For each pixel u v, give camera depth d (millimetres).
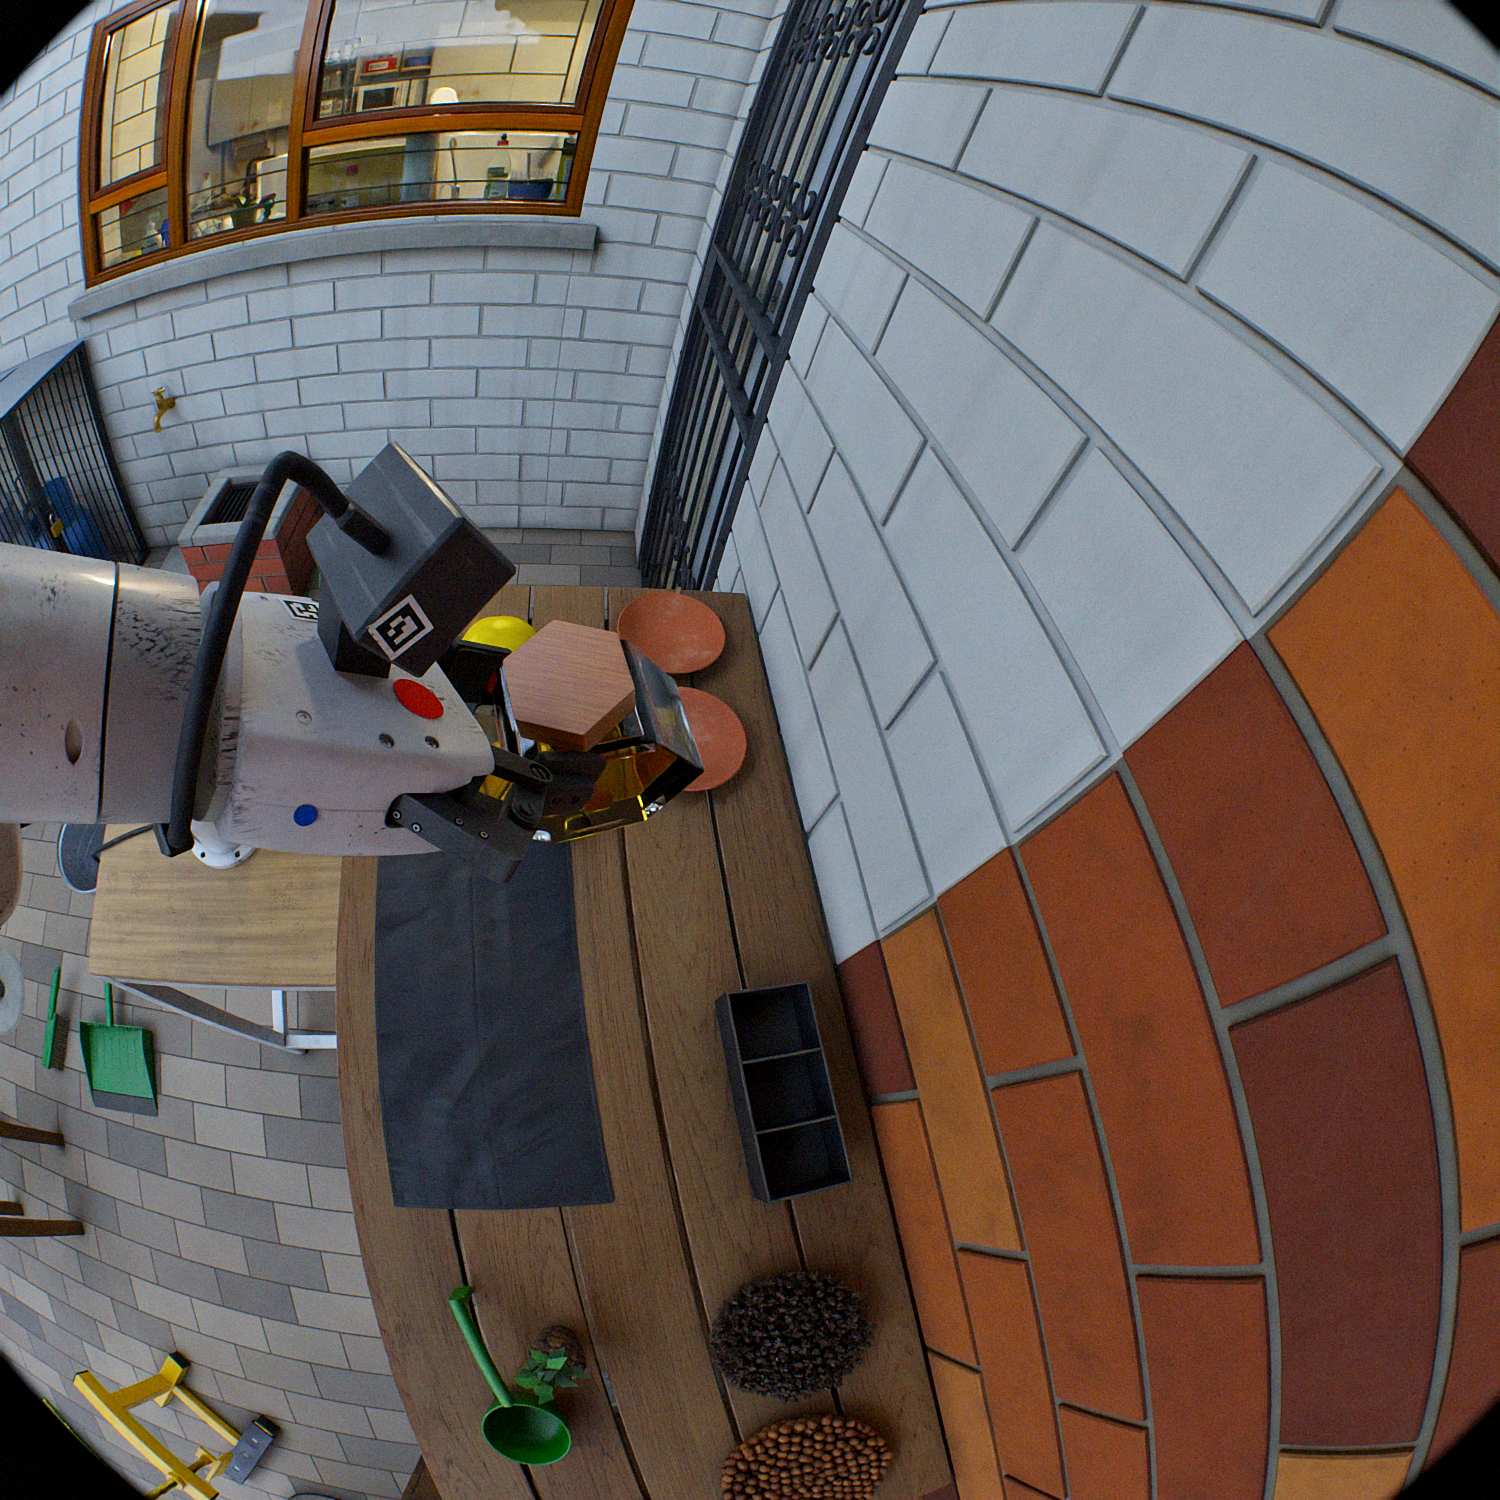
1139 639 284
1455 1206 73
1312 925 184
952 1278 379
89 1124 592
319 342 1248
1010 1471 223
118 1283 369
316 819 151
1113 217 243
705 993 570
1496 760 109
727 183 1080
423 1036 463
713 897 630
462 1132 425
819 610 668
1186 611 254
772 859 673
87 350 810
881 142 466
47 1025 624
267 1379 439
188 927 483
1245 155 147
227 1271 584
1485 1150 71
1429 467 124
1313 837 188
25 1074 530
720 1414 313
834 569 631
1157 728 275
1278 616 210
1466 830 120
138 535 1406
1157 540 267
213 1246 606
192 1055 853
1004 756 391
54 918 808
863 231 539
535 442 1782
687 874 637
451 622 169
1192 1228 198
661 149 1090
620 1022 531
